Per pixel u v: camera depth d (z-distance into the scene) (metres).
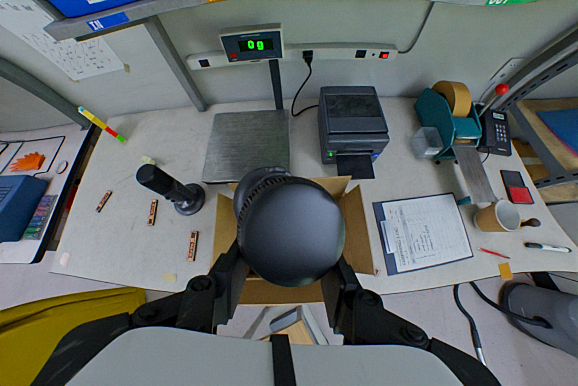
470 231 0.543
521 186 0.570
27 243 0.615
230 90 0.789
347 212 0.464
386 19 0.511
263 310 1.146
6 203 0.586
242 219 0.092
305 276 0.091
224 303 0.080
